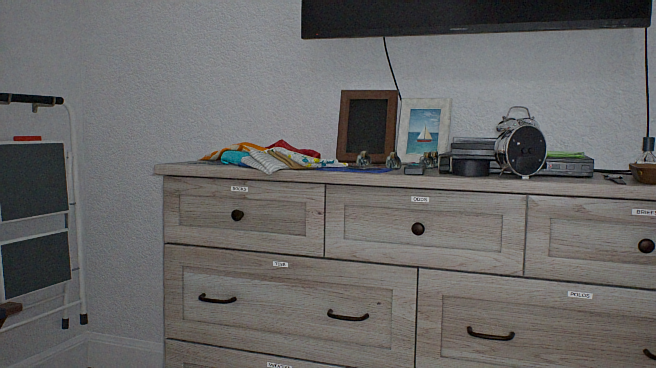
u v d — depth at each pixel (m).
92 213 2.277
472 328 1.370
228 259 1.565
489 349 1.361
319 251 1.475
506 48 1.719
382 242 1.421
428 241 1.387
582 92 1.662
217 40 2.032
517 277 1.325
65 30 2.151
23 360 2.039
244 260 1.549
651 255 1.232
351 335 1.473
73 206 2.232
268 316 1.547
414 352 1.417
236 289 1.572
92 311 2.319
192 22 2.058
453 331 1.386
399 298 1.416
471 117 1.769
